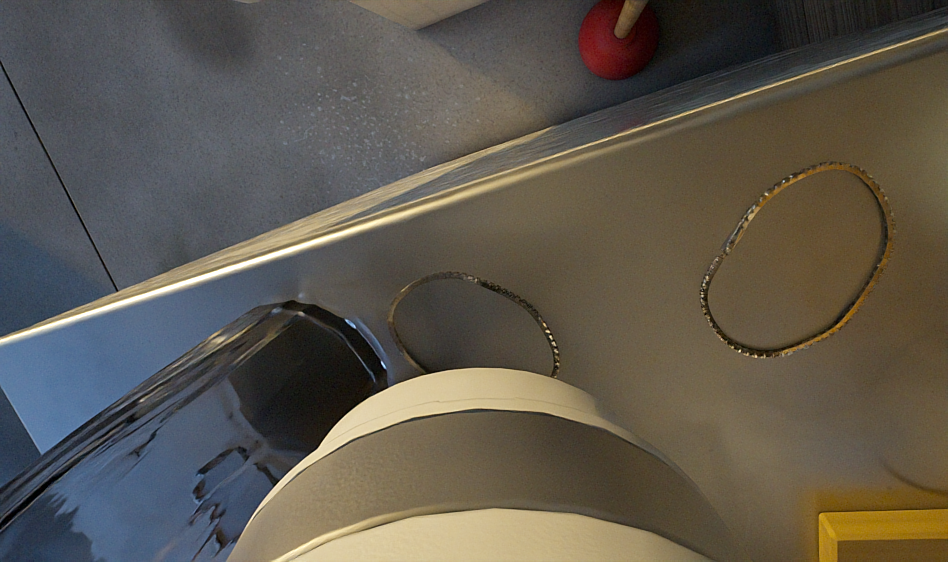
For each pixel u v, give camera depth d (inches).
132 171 47.23
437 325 8.85
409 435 2.57
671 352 8.32
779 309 7.85
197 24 42.41
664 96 19.99
